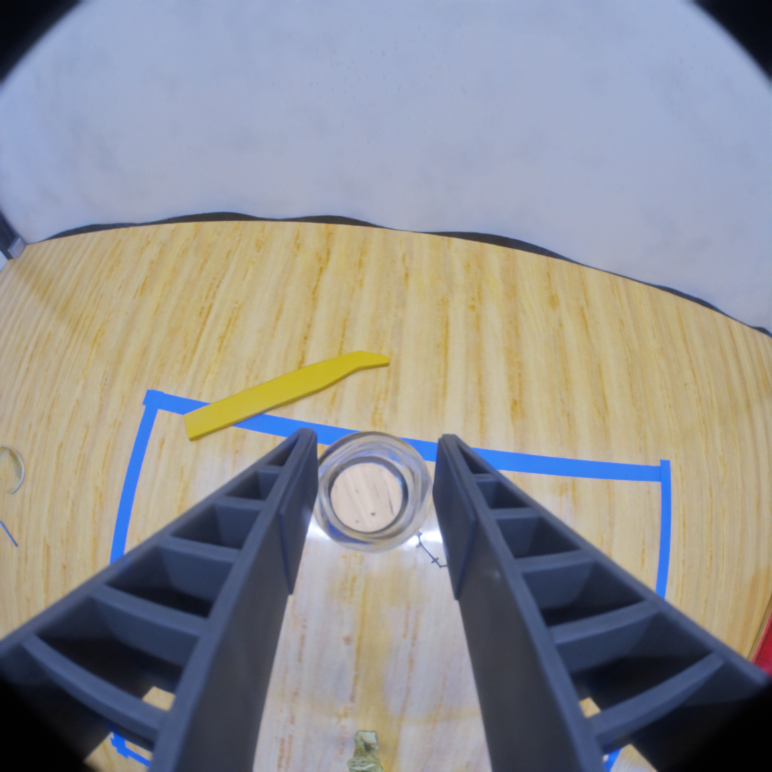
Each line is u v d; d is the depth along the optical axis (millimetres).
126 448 258
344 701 188
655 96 164
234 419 268
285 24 172
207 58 193
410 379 295
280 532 62
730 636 178
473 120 245
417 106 235
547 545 59
